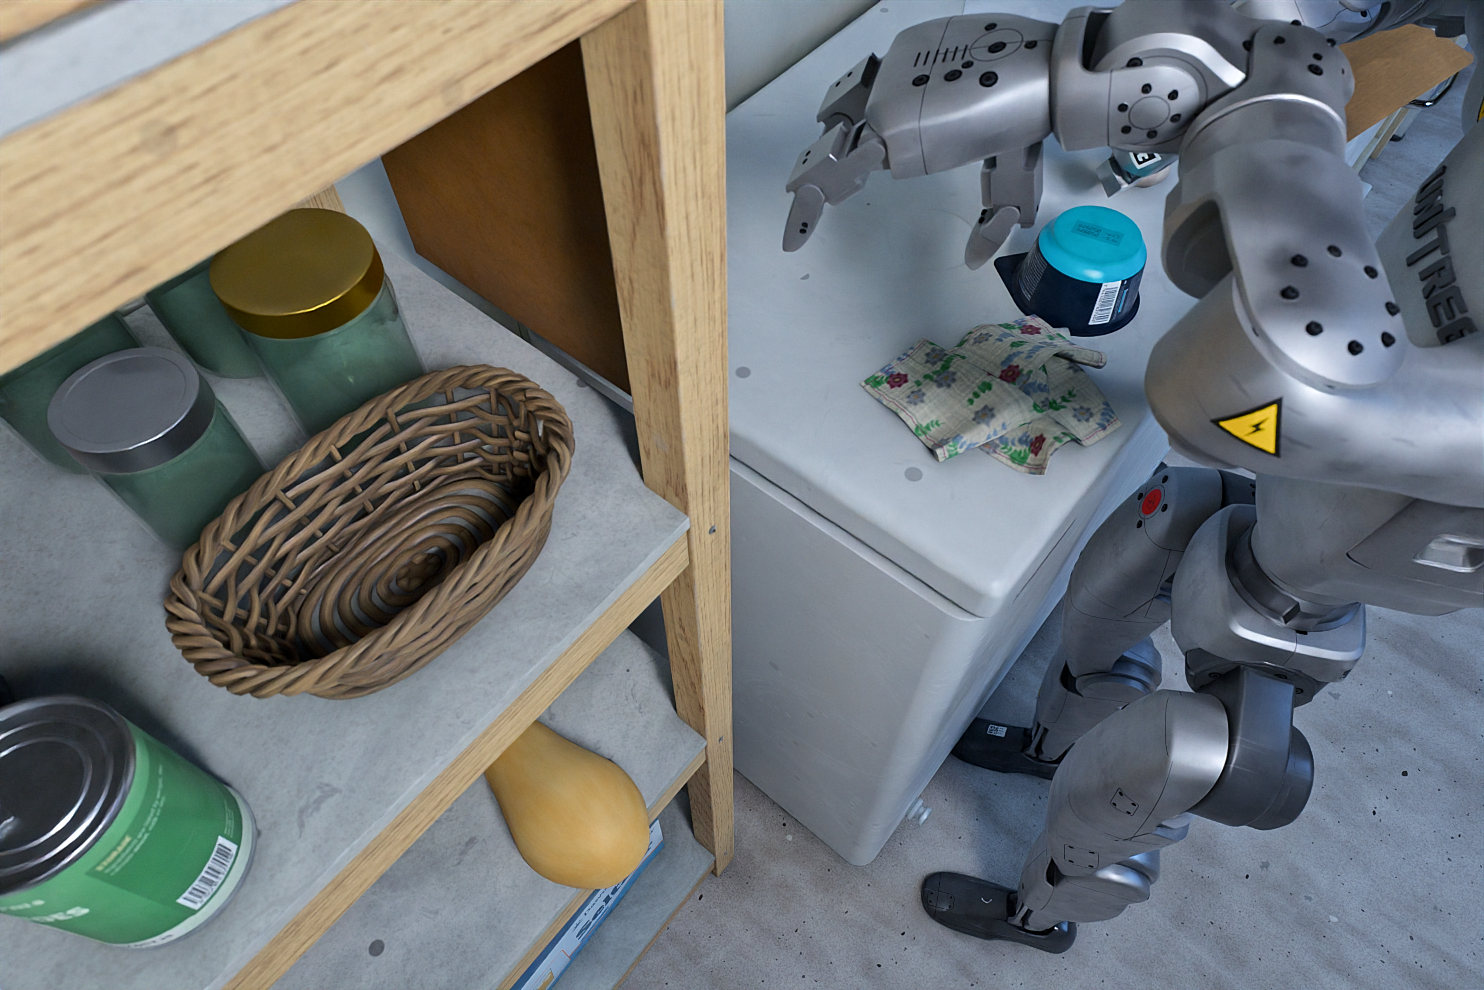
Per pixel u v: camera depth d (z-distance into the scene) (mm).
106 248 216
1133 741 766
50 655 506
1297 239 333
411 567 528
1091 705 1169
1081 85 408
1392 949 1287
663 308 418
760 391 726
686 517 553
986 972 1268
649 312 428
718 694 814
